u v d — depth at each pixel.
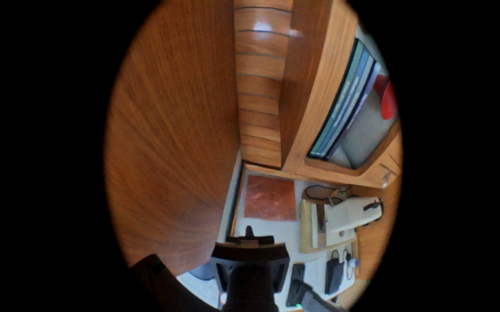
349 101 0.079
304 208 0.390
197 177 0.146
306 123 0.095
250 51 0.201
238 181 0.531
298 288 0.207
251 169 0.558
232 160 0.362
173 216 0.087
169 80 0.061
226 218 0.350
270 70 0.229
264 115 0.341
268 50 0.192
